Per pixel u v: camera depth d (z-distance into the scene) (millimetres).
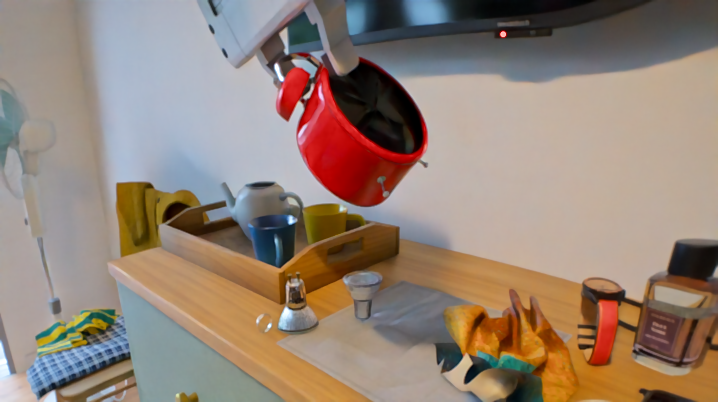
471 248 782
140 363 910
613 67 543
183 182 1570
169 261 855
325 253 681
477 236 768
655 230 551
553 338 445
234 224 1021
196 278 765
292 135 1070
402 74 800
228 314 629
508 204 711
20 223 2113
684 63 505
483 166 727
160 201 1405
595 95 565
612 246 597
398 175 317
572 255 649
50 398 1998
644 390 395
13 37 1904
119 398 2015
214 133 1335
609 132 564
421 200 837
